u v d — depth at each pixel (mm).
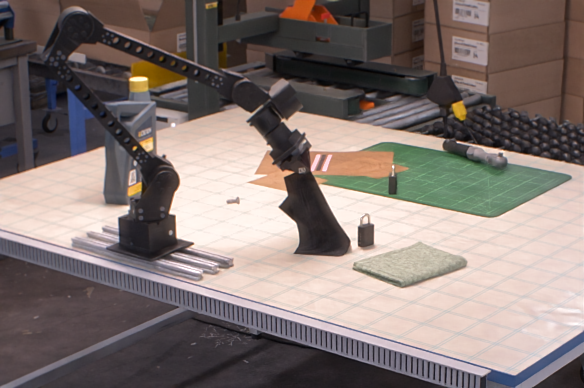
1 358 4525
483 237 3220
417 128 4489
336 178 3630
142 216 3001
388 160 3786
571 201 3485
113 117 2916
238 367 4476
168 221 3045
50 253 3137
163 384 4353
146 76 5027
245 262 3052
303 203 3127
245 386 4346
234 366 4482
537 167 3760
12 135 7135
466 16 5042
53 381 4366
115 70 5149
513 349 2634
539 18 5182
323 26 4599
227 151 3877
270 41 4761
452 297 2873
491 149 3920
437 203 3443
